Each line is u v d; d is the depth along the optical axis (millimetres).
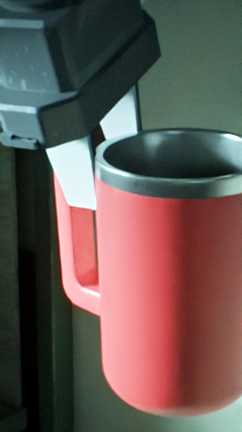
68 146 470
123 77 461
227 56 813
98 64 442
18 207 1094
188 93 850
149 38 480
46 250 979
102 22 439
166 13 853
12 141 439
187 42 841
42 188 967
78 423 1038
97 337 992
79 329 1010
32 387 1133
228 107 821
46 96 430
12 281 1079
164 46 861
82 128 434
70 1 416
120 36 457
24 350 1132
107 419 1003
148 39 479
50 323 995
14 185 1057
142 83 887
